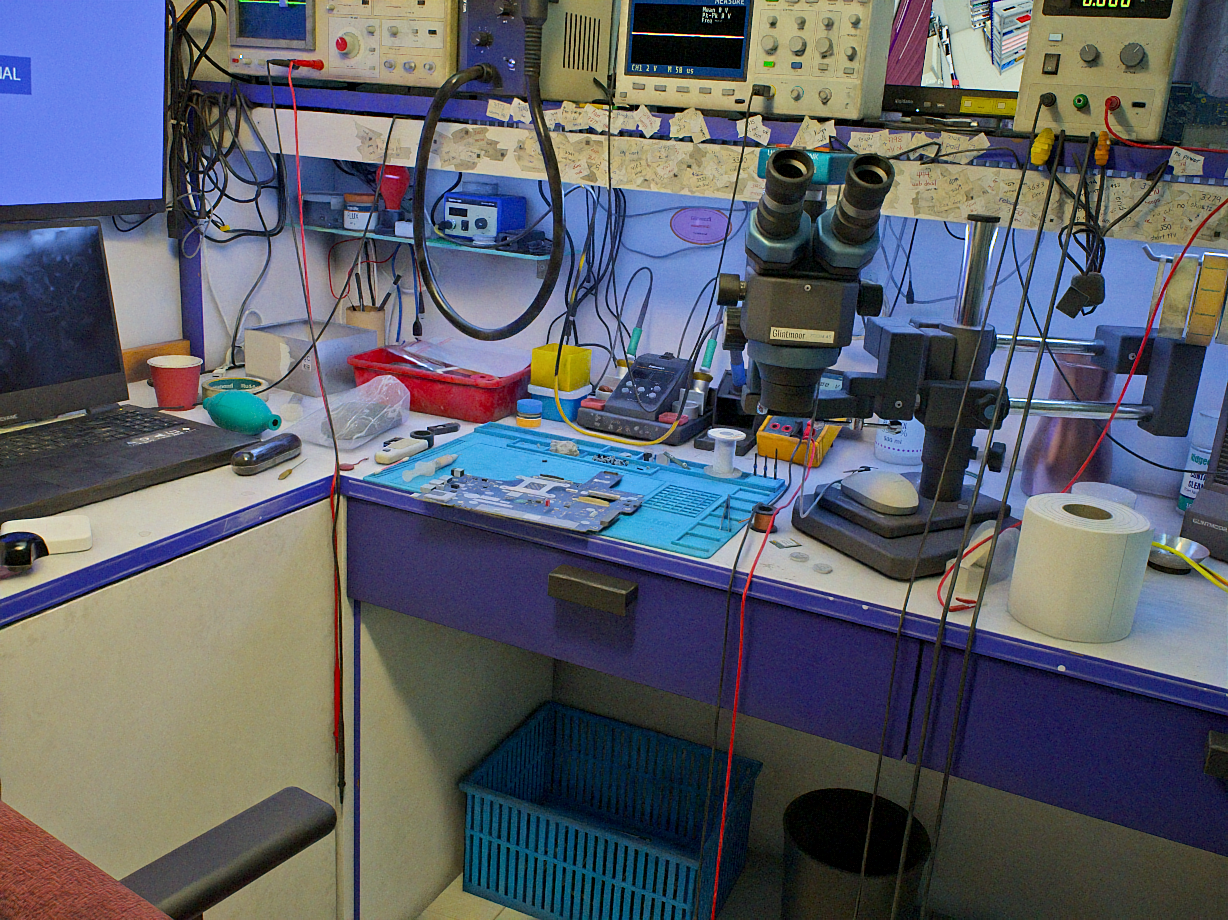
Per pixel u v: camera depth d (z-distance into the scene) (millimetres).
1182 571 1244
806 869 1554
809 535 1283
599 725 1955
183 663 1203
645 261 1784
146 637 1149
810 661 1162
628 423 1606
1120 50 1160
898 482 1237
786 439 1532
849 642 1138
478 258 1918
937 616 1091
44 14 1400
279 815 825
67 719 1077
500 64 1467
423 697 1626
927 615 1092
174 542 1158
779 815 1914
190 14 1636
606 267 1790
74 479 1229
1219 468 1299
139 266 1714
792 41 1290
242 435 1428
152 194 1624
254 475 1348
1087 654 1033
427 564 1354
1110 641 1059
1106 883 1693
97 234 1476
